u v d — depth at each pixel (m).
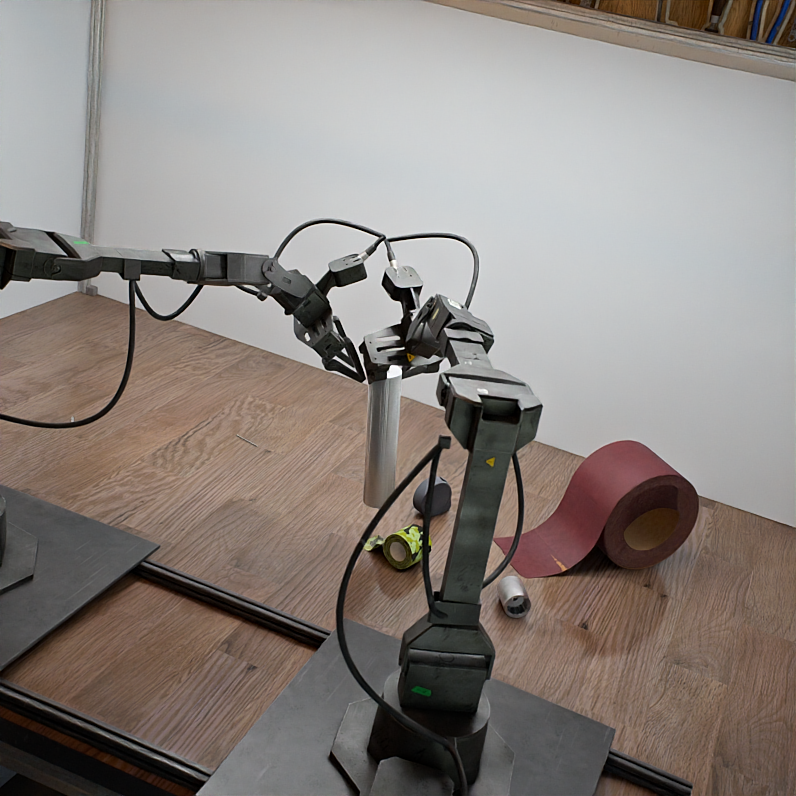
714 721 1.544
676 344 2.080
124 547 1.611
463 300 2.208
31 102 2.206
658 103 1.962
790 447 2.065
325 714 1.369
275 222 2.307
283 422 2.117
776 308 1.997
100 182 2.432
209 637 1.505
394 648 1.509
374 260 2.251
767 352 2.026
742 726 1.546
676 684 1.601
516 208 2.110
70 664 1.414
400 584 1.696
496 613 1.674
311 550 1.737
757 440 2.083
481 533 1.215
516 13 1.504
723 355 2.056
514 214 2.115
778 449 2.074
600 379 2.155
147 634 1.489
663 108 1.961
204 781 1.251
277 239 2.318
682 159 1.976
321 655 1.468
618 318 2.105
